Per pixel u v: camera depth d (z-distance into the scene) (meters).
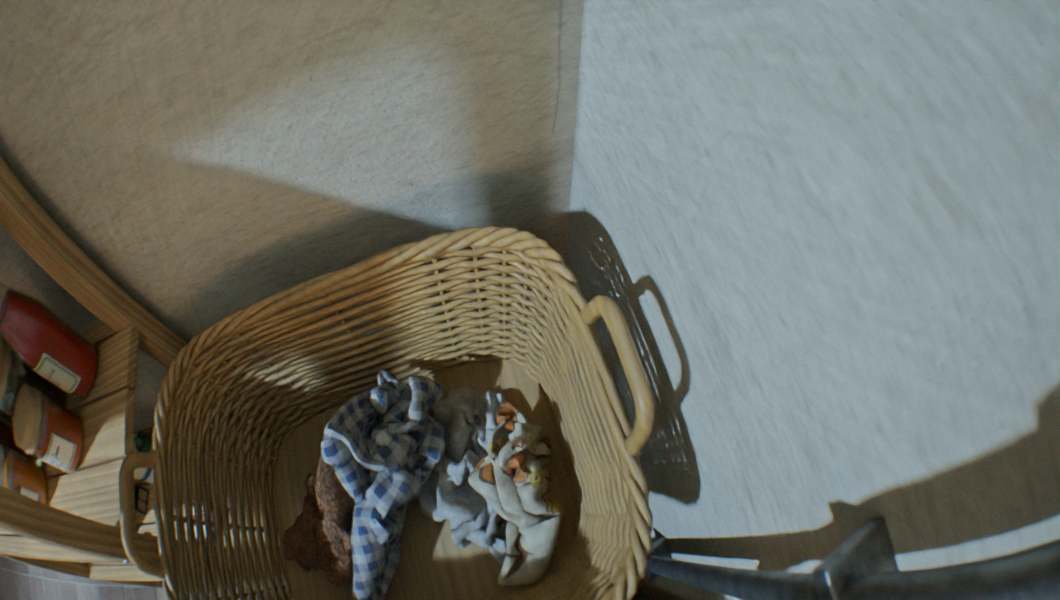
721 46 0.217
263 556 0.421
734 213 0.252
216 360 0.394
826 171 0.167
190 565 0.299
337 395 0.540
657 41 0.284
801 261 0.200
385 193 0.497
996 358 0.088
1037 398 0.068
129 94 0.246
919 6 0.092
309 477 0.455
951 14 0.080
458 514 0.459
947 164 0.101
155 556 0.306
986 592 0.059
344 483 0.409
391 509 0.458
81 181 0.262
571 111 0.505
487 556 0.482
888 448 0.151
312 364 0.477
